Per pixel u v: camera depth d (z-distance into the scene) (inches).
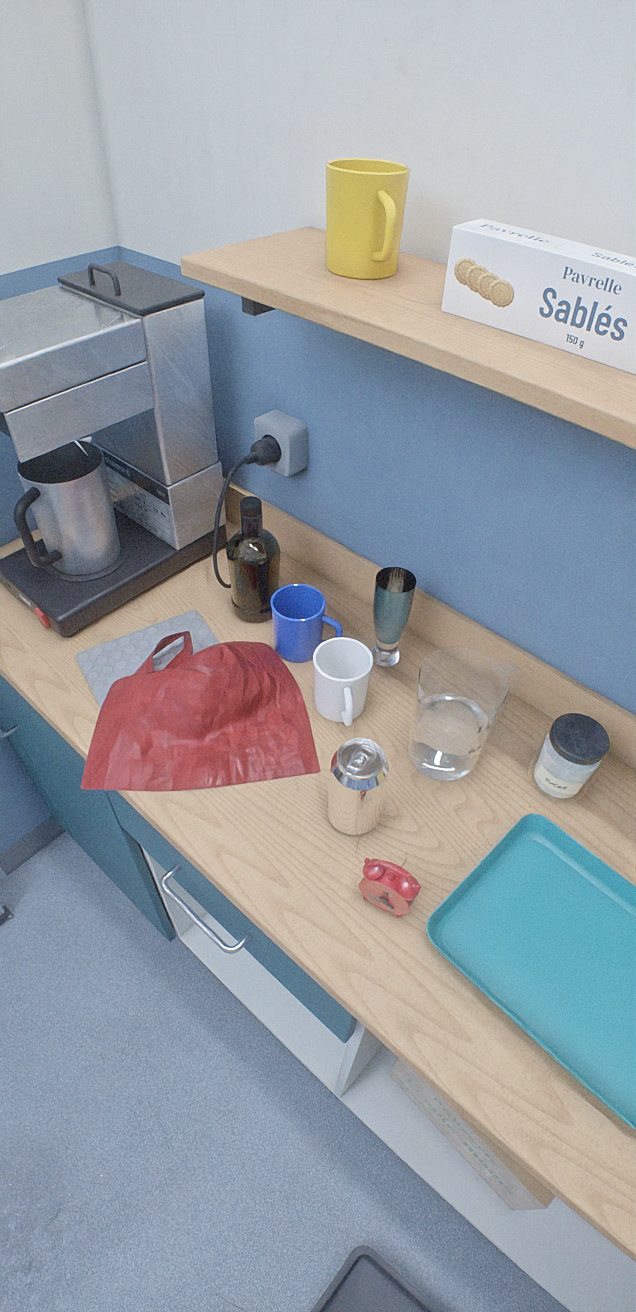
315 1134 50.73
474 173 23.75
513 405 28.27
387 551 39.01
